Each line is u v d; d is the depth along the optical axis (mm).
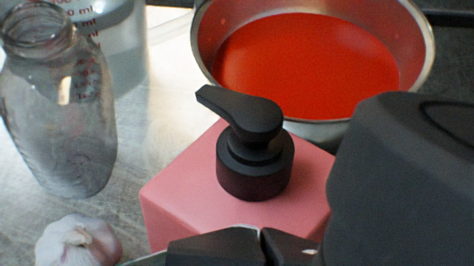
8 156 477
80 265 387
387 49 494
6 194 458
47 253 392
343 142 50
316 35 503
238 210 304
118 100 511
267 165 287
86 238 384
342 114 456
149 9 575
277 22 511
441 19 589
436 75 533
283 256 180
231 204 306
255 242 199
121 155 479
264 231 228
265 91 468
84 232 389
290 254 184
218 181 308
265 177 286
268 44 496
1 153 479
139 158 478
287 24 510
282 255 181
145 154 480
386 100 51
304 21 512
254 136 270
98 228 402
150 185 317
